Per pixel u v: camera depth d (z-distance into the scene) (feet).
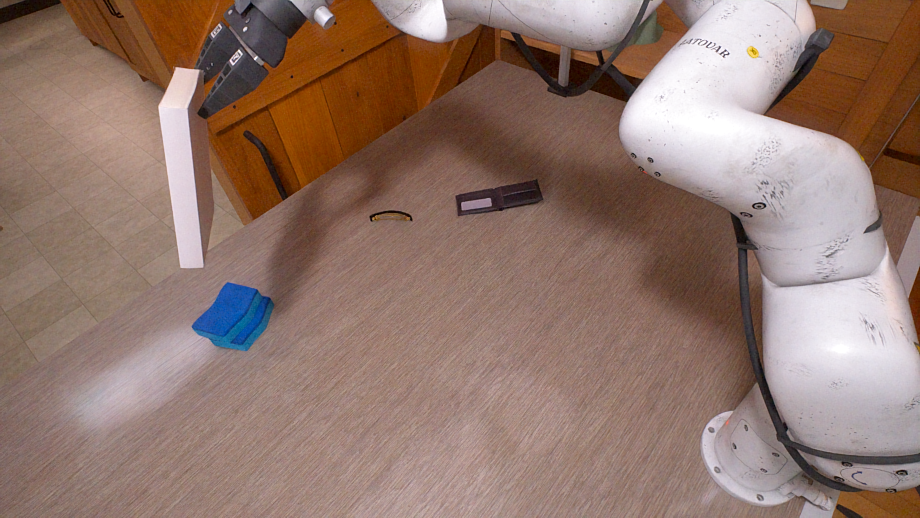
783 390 1.198
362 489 2.204
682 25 4.358
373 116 4.289
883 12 3.484
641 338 2.620
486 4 1.241
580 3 1.053
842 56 3.792
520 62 5.196
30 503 2.256
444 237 3.207
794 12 1.128
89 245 7.447
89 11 10.420
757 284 2.802
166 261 7.118
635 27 1.084
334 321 2.821
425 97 4.689
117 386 2.631
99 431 2.468
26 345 6.288
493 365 2.570
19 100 10.609
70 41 12.499
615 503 2.100
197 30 2.909
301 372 2.616
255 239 3.308
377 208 3.435
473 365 2.578
